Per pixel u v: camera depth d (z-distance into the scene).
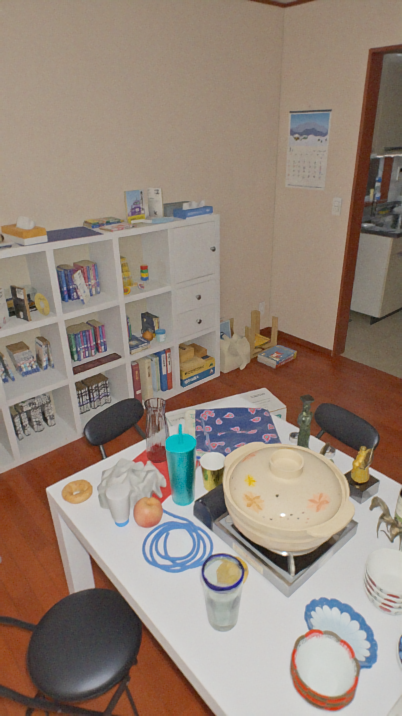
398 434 2.735
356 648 0.916
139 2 2.447
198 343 3.447
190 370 3.186
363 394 3.148
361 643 0.922
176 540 1.189
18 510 2.235
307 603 1.026
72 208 2.576
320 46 2.979
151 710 1.457
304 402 1.390
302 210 3.473
